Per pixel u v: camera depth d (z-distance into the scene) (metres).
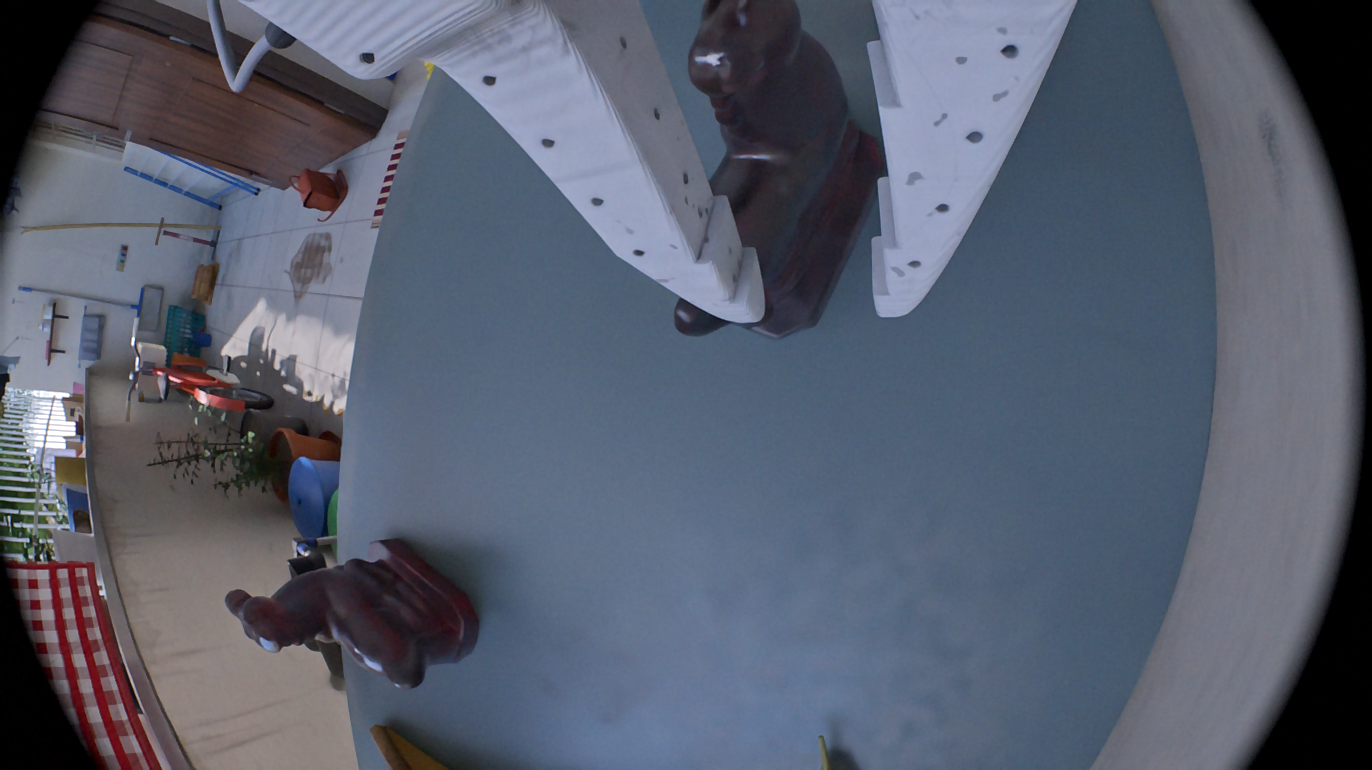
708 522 0.165
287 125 1.418
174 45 0.724
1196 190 0.100
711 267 0.066
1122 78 0.111
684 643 0.165
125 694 0.230
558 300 0.194
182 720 0.391
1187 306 0.104
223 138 1.366
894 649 0.138
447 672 0.209
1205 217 0.099
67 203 1.296
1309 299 0.054
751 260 0.076
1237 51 0.060
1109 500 0.114
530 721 0.189
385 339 0.236
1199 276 0.102
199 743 0.374
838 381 0.152
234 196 2.478
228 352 2.191
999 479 0.130
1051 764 0.107
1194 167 0.100
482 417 0.205
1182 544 0.099
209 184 2.344
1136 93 0.109
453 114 0.233
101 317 1.804
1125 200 0.114
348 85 1.469
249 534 1.128
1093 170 0.119
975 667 0.126
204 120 1.190
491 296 0.208
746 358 0.164
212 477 1.384
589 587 0.180
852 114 0.154
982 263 0.136
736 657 0.157
